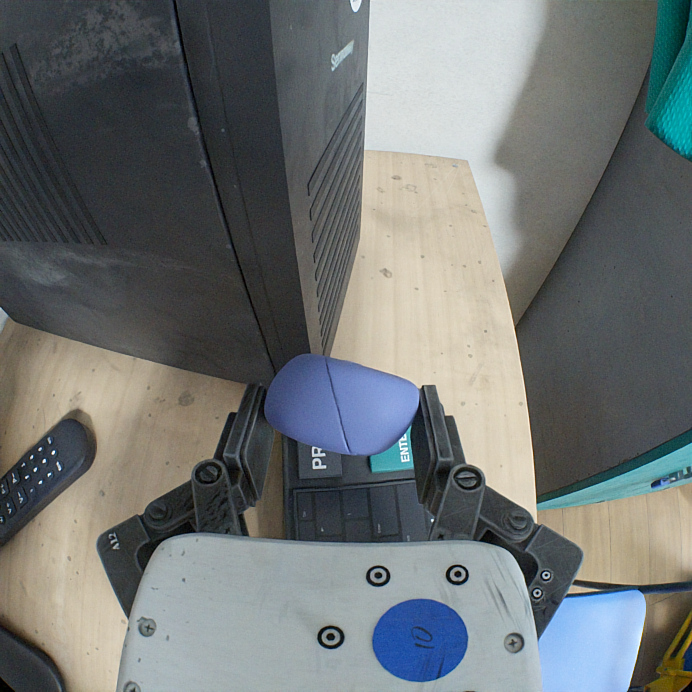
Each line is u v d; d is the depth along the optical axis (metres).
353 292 0.347
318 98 0.126
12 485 0.208
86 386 0.289
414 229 0.397
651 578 0.705
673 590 0.322
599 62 0.316
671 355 0.336
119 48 0.073
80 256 0.176
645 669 0.515
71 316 0.254
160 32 0.070
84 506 0.229
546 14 0.283
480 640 0.055
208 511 0.094
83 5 0.056
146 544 0.089
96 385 0.290
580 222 0.566
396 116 0.461
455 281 0.357
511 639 0.058
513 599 0.063
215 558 0.074
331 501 0.229
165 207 0.135
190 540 0.079
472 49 0.354
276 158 0.108
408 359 0.310
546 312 0.712
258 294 0.175
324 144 0.153
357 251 0.377
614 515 0.847
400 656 0.053
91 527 0.220
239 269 0.164
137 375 0.297
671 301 0.338
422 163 0.477
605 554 0.784
